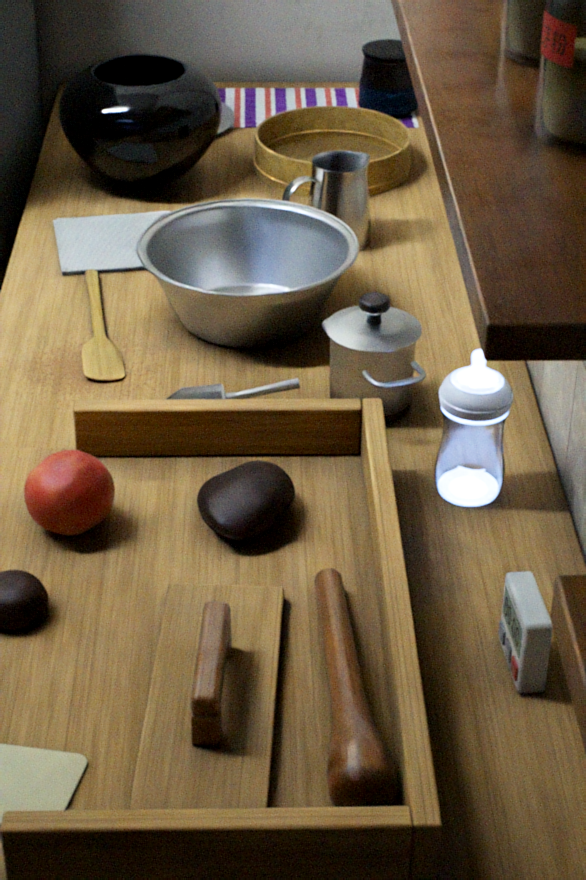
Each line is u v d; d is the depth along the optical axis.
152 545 1.416
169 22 2.457
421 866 1.083
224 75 2.507
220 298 1.703
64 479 1.384
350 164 1.996
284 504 1.417
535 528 1.496
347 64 2.502
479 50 1.113
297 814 1.069
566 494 1.545
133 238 2.007
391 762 1.137
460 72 1.074
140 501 1.474
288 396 1.695
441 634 1.362
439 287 1.914
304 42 2.481
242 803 1.133
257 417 1.516
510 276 0.815
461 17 1.176
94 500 1.393
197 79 2.083
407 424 1.649
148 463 1.528
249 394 1.661
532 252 0.839
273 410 1.513
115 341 1.792
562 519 1.508
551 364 1.618
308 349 1.782
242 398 1.663
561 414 1.567
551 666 1.329
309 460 1.536
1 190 2.096
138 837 1.060
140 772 1.158
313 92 2.470
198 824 1.060
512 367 1.752
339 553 1.409
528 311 0.783
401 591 1.276
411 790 1.090
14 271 1.938
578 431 1.487
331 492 1.490
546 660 1.280
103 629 1.317
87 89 2.050
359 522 1.450
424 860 1.080
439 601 1.401
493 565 1.446
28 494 1.395
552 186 0.913
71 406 1.673
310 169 2.112
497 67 1.084
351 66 2.504
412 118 2.381
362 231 1.982
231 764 1.166
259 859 1.075
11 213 2.184
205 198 2.128
